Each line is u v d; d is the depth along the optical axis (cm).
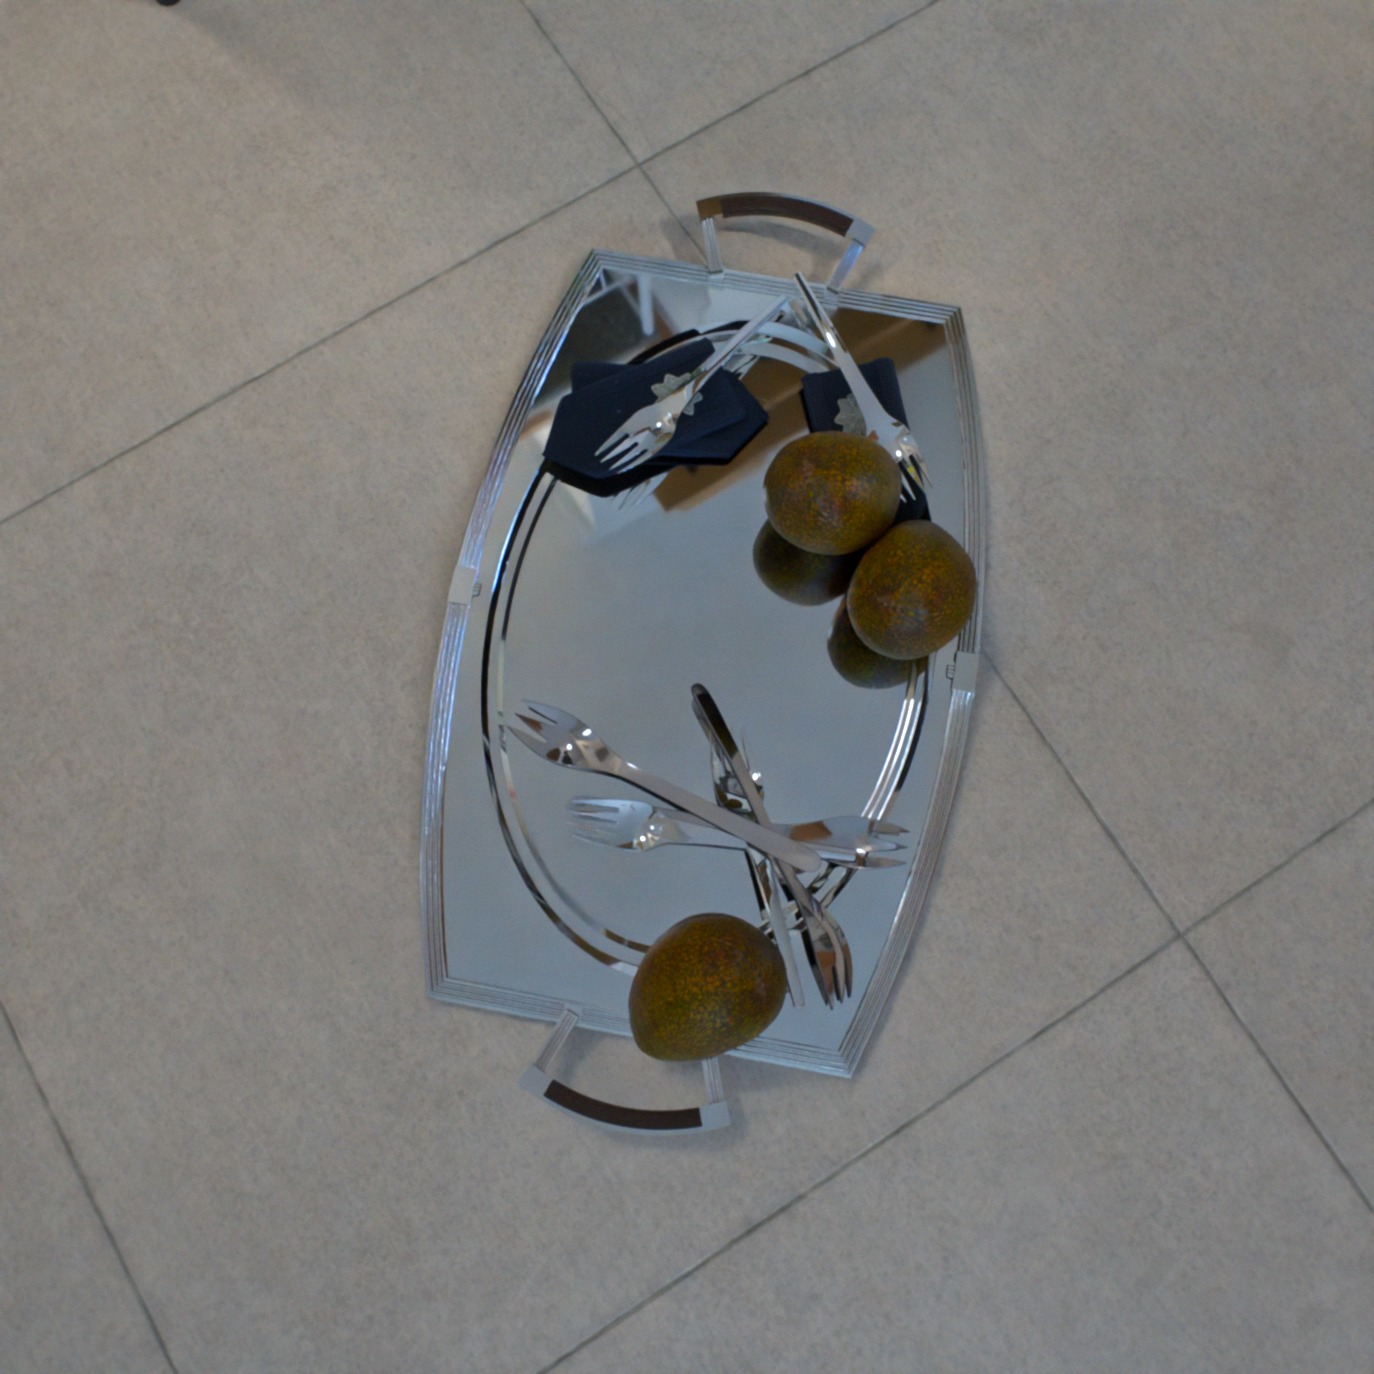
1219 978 60.7
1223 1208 58.2
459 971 60.3
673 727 63.8
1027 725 63.8
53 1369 56.9
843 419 66.4
